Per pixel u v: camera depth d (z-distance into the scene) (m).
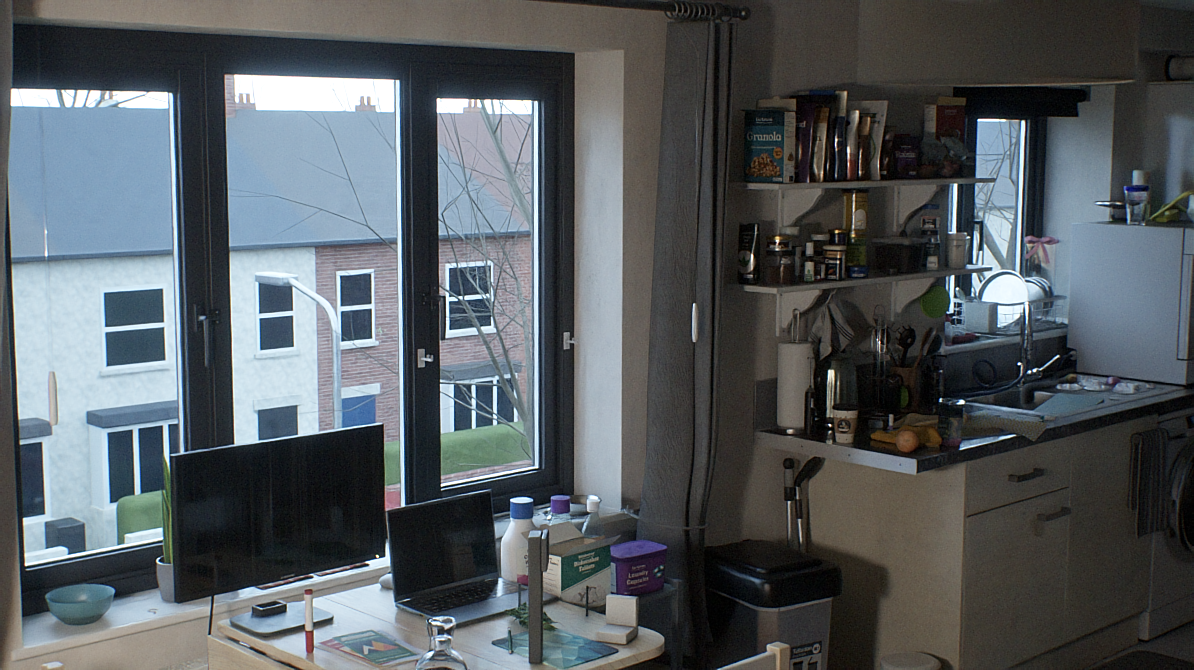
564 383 4.638
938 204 5.355
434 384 4.322
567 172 4.565
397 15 3.852
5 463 3.274
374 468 3.610
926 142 5.185
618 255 4.483
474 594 3.684
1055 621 5.191
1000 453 4.853
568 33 4.248
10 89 3.032
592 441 4.632
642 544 3.975
